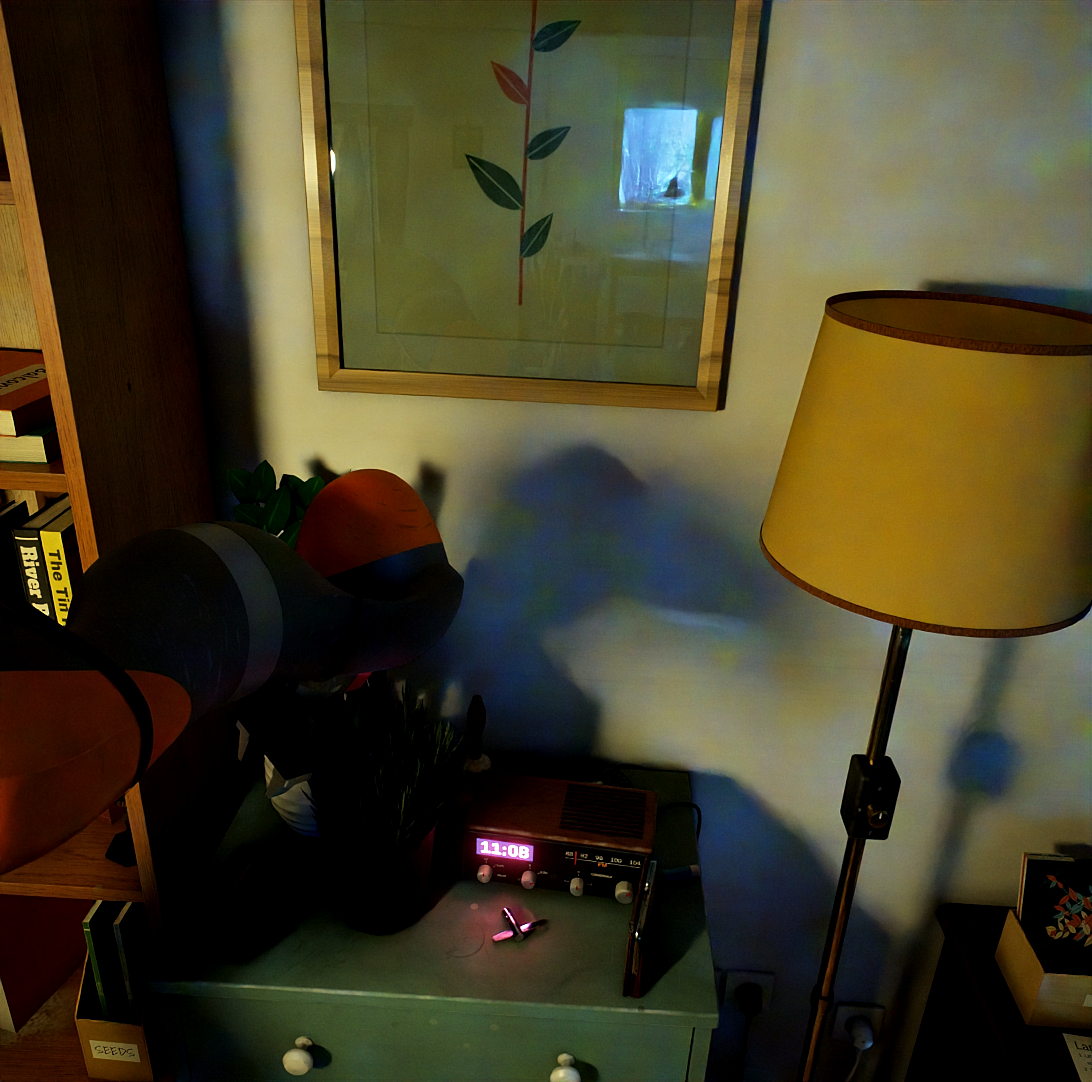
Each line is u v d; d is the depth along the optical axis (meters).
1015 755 1.358
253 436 1.202
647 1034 1.025
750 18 0.974
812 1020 1.240
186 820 1.190
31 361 1.075
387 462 1.210
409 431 1.192
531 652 1.317
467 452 1.200
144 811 1.070
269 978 1.014
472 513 1.235
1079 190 1.048
